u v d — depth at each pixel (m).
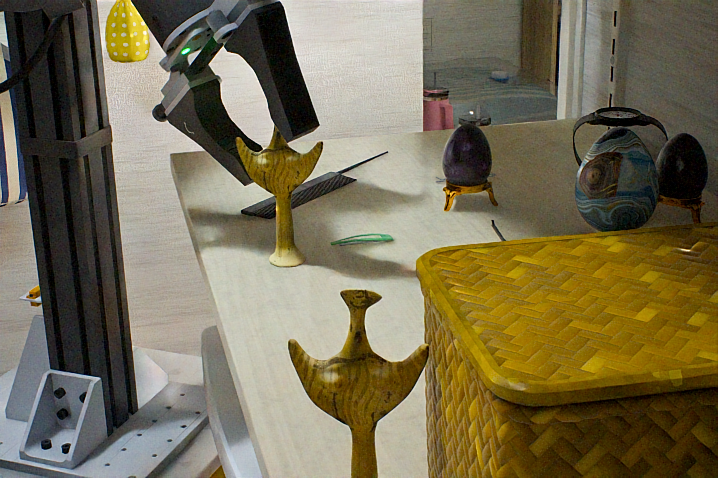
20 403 1.214
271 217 0.902
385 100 2.204
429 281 0.474
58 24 0.829
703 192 0.938
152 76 2.087
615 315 0.439
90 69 1.087
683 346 0.413
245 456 0.862
